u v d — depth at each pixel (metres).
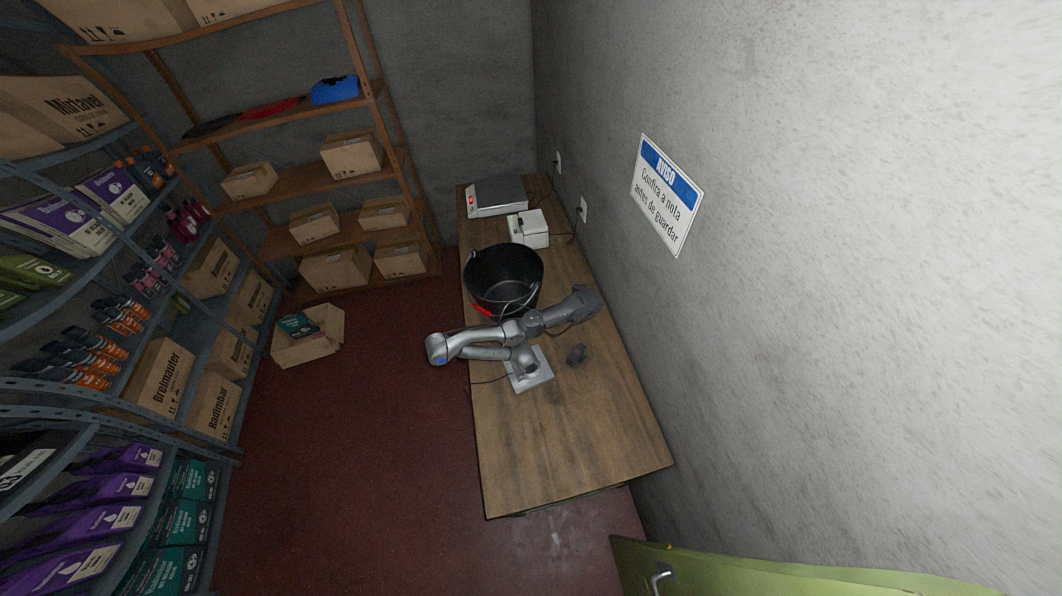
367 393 1.987
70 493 0.900
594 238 1.415
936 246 0.259
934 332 0.272
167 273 1.392
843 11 0.284
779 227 0.462
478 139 2.201
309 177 1.837
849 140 0.328
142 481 1.046
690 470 0.901
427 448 1.775
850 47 0.292
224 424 1.641
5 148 0.878
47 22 1.057
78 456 1.063
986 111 0.195
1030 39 0.170
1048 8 0.164
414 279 2.543
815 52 0.335
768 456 0.564
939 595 0.154
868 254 0.335
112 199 1.124
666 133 0.706
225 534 1.367
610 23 0.831
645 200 0.872
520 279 1.475
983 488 0.230
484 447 1.021
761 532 0.603
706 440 0.787
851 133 0.323
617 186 1.048
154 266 1.310
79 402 0.965
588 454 1.007
